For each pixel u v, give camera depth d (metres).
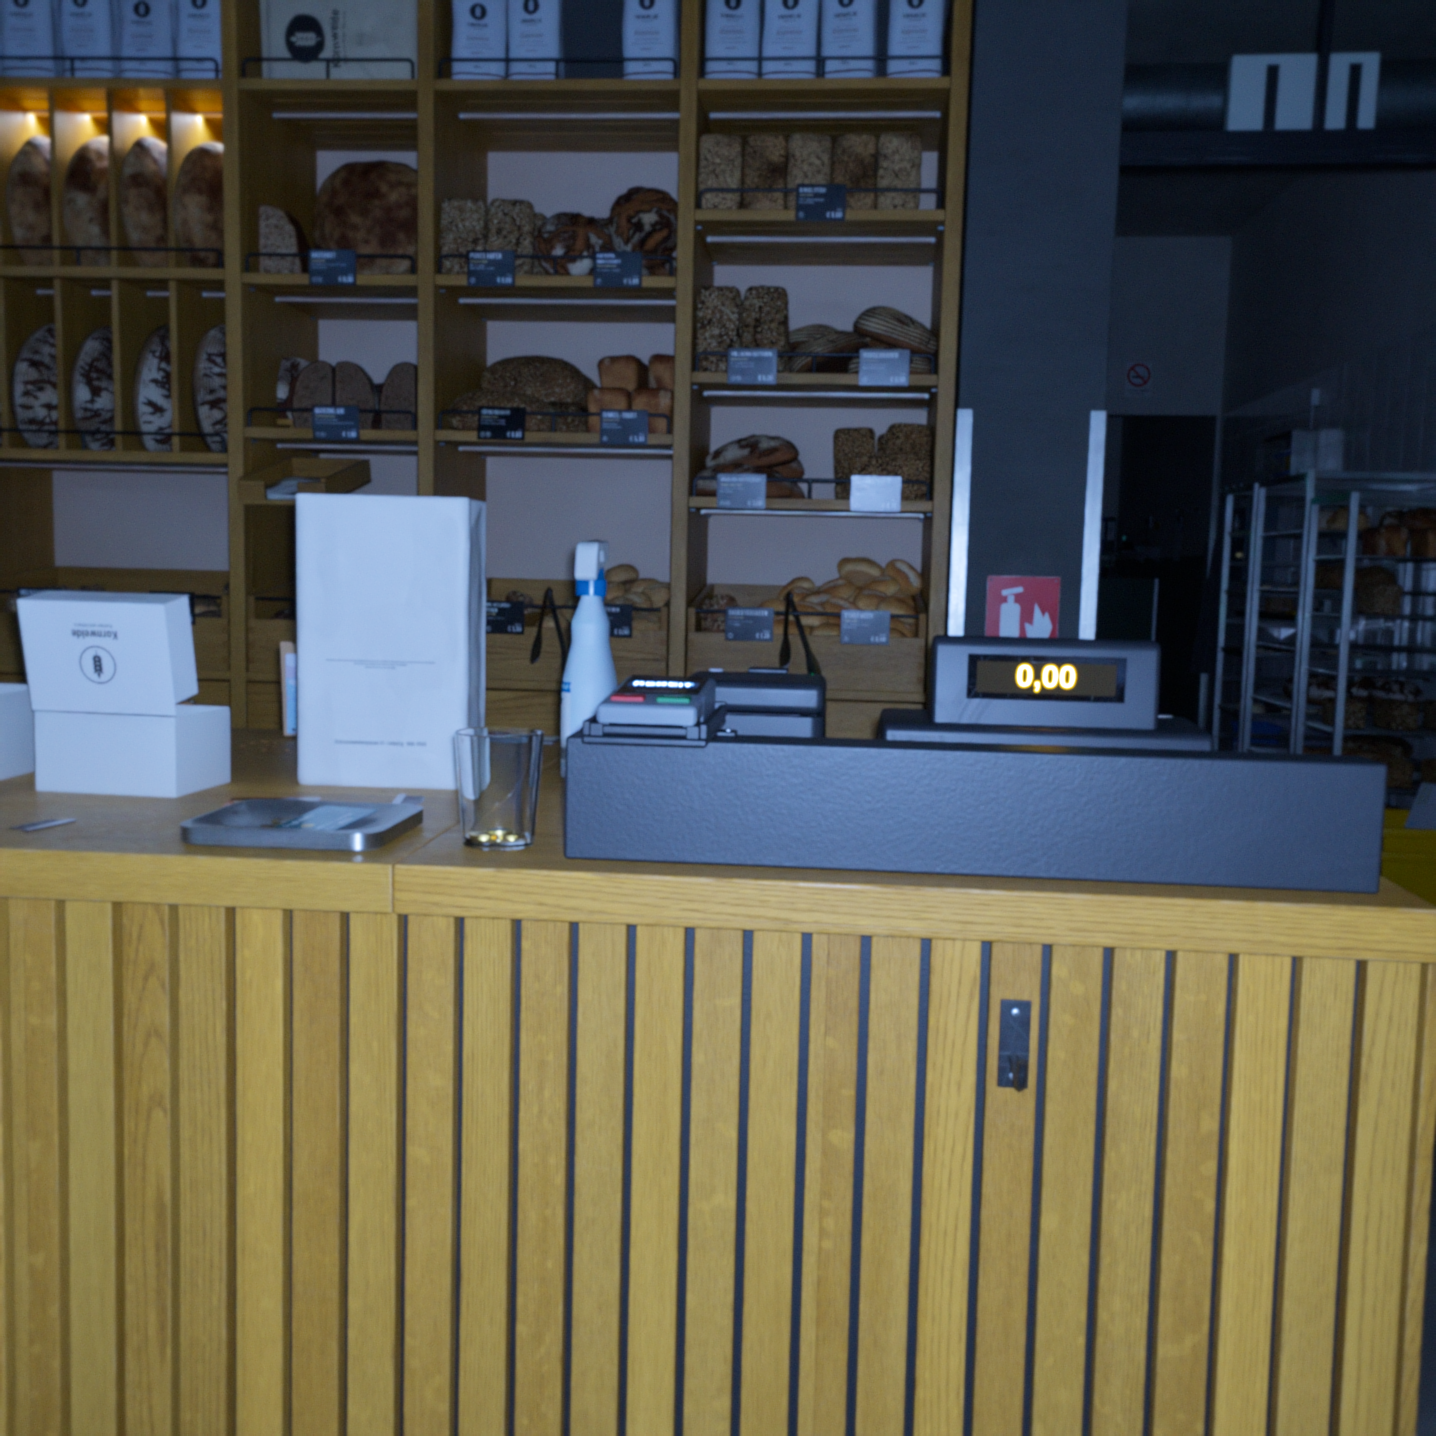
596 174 3.542
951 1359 1.156
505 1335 1.189
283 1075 1.187
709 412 3.533
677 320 3.101
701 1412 1.180
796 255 3.400
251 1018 1.182
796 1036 1.142
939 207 3.034
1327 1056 1.106
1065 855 1.128
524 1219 1.178
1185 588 10.057
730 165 3.089
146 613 1.388
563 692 1.597
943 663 1.499
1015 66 2.956
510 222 3.141
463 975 1.182
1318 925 1.072
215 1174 1.196
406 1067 1.194
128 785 1.427
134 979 1.187
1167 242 9.198
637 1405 1.183
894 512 3.183
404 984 1.187
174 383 3.244
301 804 1.313
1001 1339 1.150
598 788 1.157
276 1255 1.200
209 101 3.233
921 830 1.137
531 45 3.121
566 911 1.122
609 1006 1.153
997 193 2.983
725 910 1.111
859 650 3.139
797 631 3.215
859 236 3.195
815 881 1.105
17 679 3.313
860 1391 1.166
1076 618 3.051
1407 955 1.068
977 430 3.032
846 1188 1.150
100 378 3.251
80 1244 1.214
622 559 3.628
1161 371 9.277
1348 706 5.068
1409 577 5.952
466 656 1.502
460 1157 1.197
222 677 3.270
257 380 3.281
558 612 3.362
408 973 1.166
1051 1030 1.124
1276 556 7.945
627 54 3.117
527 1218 1.177
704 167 3.094
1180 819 1.118
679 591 3.157
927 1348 1.157
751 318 3.116
